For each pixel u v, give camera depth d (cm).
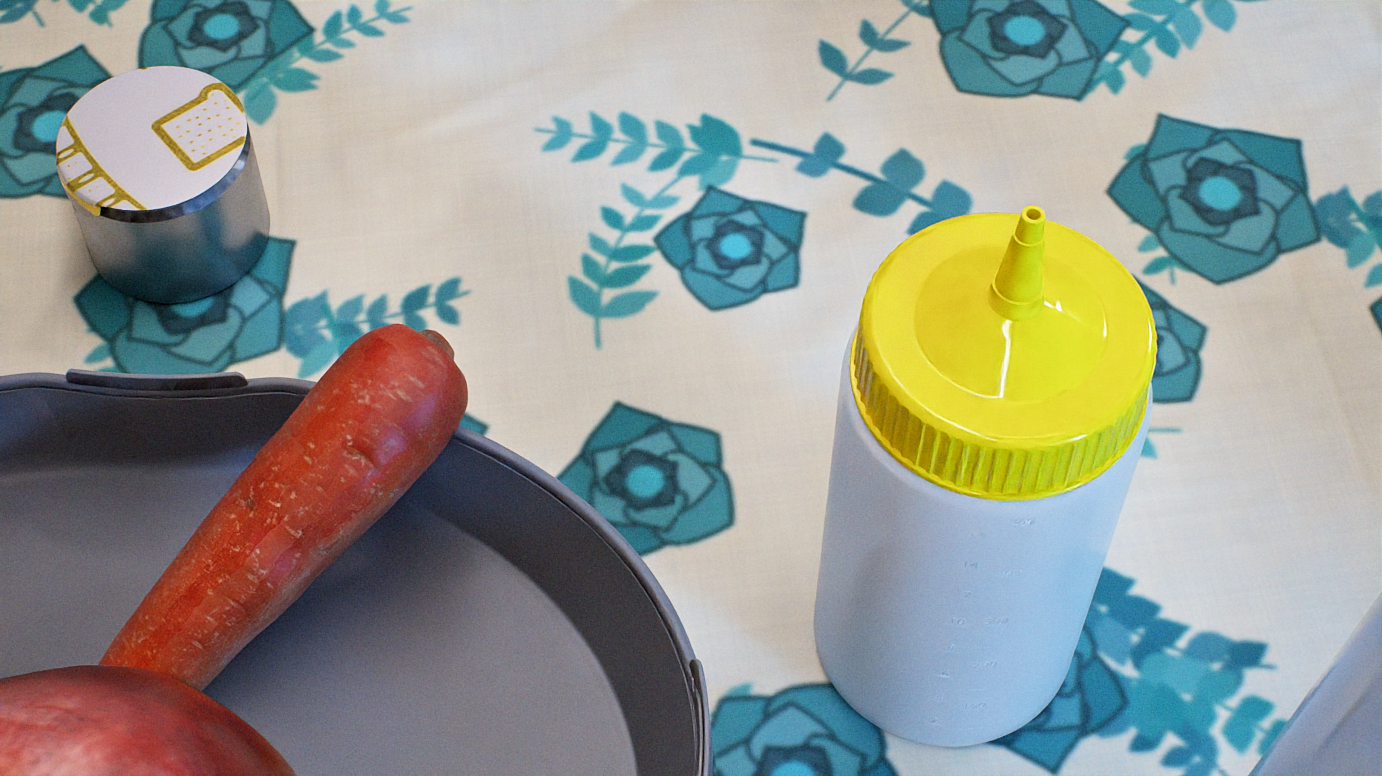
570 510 59.6
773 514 63.9
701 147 72.1
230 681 60.4
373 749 59.3
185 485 64.2
